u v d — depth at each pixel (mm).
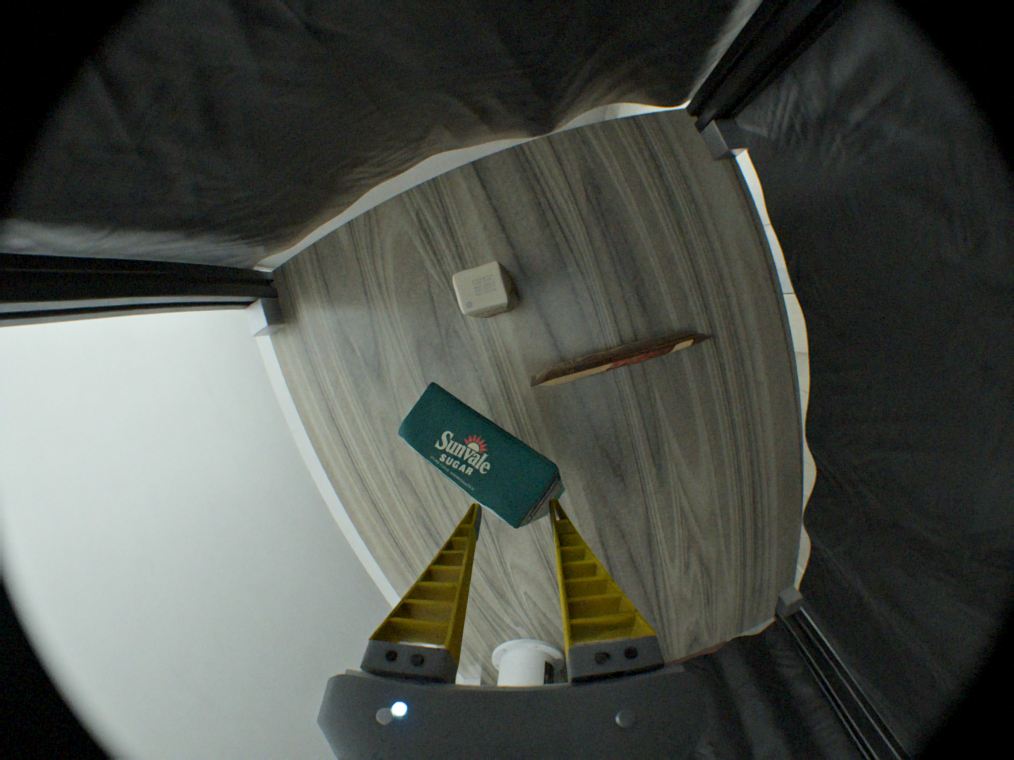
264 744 307
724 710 321
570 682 84
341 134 216
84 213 85
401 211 335
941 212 90
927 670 108
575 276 339
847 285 224
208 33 62
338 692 70
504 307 264
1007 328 66
